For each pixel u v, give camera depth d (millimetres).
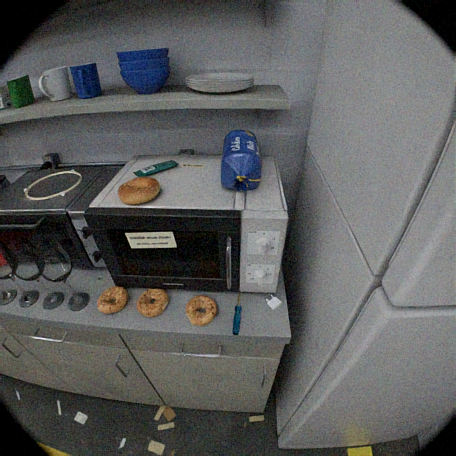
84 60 769
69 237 706
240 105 623
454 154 210
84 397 1263
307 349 715
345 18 445
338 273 509
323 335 583
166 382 935
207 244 605
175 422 1194
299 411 752
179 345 721
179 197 608
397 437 983
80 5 601
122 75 649
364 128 400
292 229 998
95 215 561
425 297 298
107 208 576
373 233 372
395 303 312
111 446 1085
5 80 789
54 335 751
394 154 315
